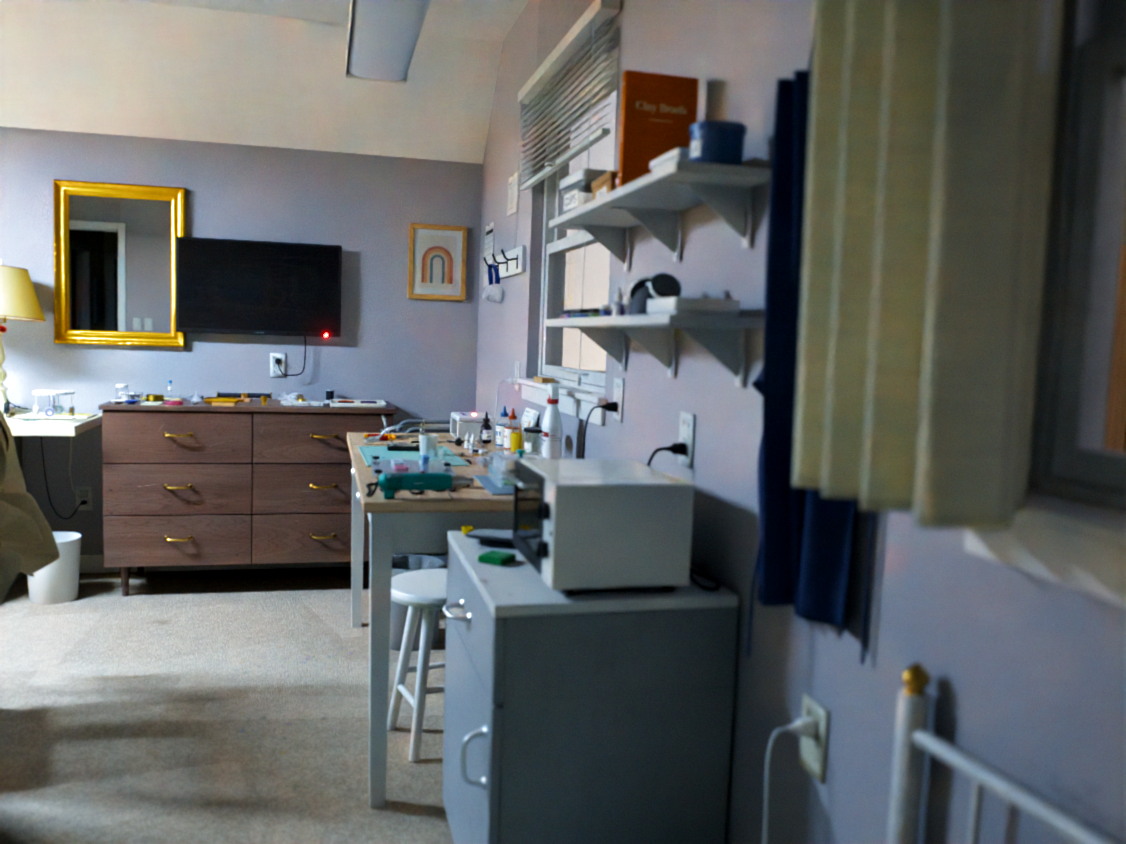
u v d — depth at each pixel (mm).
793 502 1416
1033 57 827
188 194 4159
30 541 2334
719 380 1779
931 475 852
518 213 3638
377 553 2157
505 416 3205
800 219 1315
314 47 3894
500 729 1571
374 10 2448
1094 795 900
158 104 3981
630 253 2304
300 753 2492
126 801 2198
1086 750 911
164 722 2649
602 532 1614
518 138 3657
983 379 846
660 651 1631
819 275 1054
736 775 1683
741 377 1661
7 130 3948
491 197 4232
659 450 1912
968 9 815
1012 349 848
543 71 2984
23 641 3266
